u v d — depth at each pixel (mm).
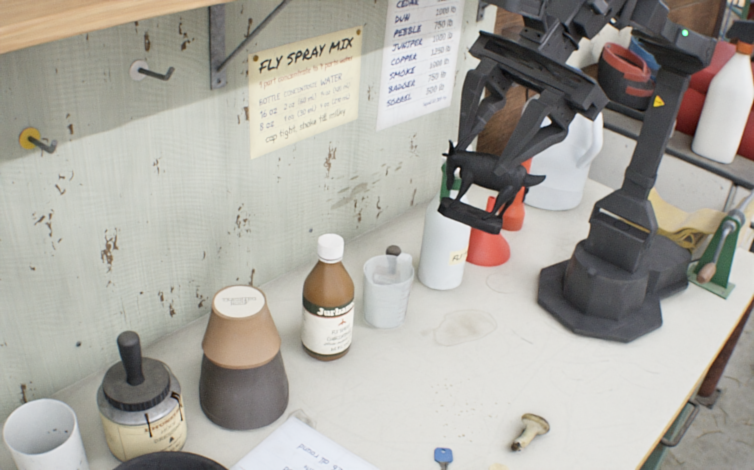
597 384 947
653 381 958
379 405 889
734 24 1249
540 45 616
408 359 967
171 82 794
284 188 1024
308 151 1029
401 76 1118
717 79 1307
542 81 624
